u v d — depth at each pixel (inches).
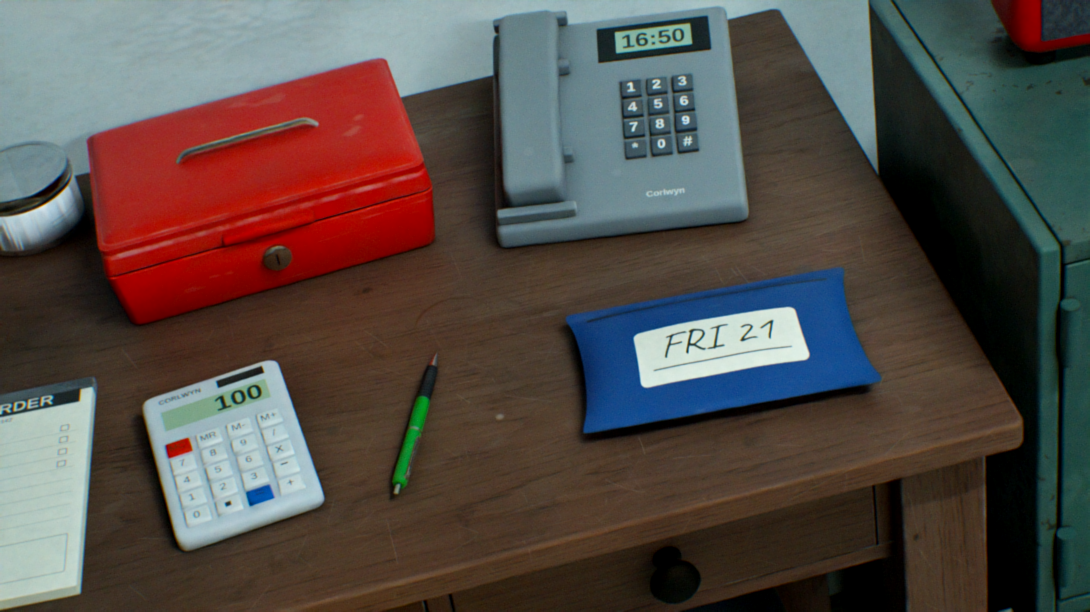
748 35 66.62
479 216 60.91
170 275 58.12
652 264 57.80
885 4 58.63
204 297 59.02
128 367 57.74
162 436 54.03
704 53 61.67
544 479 51.52
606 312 55.60
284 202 57.70
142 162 60.05
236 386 55.13
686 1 67.73
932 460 50.61
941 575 54.40
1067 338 50.15
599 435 52.50
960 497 52.75
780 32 66.47
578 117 60.94
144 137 61.13
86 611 50.27
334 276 59.65
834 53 70.14
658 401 52.16
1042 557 55.39
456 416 53.94
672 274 57.30
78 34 63.99
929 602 54.95
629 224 58.72
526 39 61.25
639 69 61.68
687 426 52.26
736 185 58.58
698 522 50.25
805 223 58.22
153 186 58.93
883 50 58.77
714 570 53.54
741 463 50.89
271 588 49.94
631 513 50.09
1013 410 50.89
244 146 59.87
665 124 60.11
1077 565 55.94
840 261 56.62
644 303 55.68
